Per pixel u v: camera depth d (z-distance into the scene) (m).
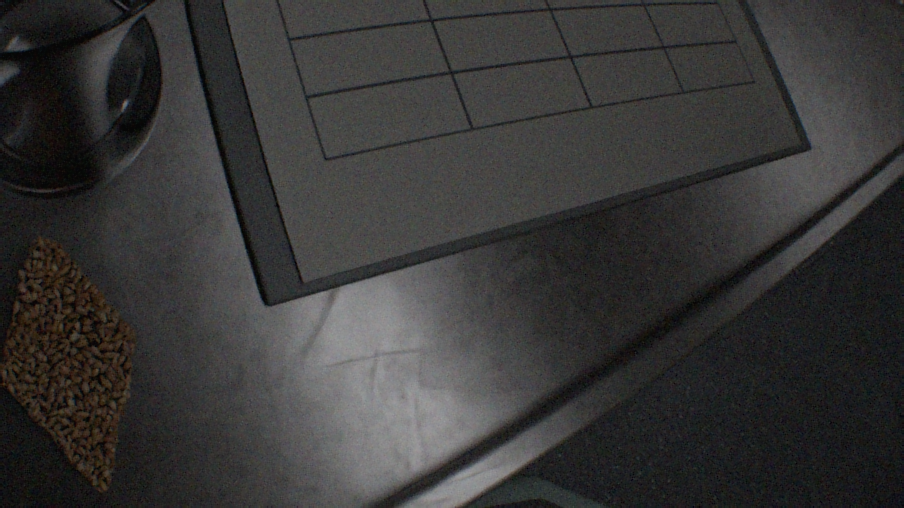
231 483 0.165
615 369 0.209
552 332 0.212
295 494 0.171
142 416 0.161
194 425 0.165
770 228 0.263
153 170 0.176
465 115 0.213
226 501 0.164
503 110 0.219
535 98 0.225
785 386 1.480
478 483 0.183
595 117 0.233
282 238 0.183
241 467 0.168
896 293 1.763
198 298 0.174
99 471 0.148
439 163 0.205
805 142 0.283
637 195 0.234
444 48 0.216
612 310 0.222
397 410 0.187
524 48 0.228
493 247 0.211
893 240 1.815
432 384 0.193
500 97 0.219
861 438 1.565
